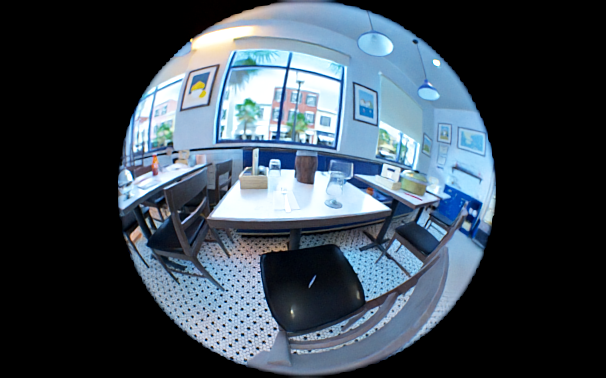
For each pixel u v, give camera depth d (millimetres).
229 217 293
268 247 1065
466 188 1203
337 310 276
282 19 513
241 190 479
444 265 92
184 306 247
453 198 1423
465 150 1117
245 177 479
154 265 330
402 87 1351
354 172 1638
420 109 1615
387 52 427
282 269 441
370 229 1492
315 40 825
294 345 97
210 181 1228
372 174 1742
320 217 361
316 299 323
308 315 259
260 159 1267
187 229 492
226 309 403
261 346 234
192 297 352
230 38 515
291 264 475
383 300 232
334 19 483
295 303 301
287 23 585
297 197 483
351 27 582
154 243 266
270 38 687
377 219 1504
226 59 692
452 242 933
